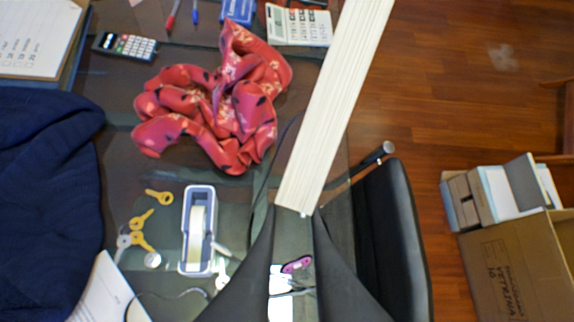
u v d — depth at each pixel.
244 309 0.115
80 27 0.687
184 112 0.597
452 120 1.701
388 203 0.589
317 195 0.173
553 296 1.004
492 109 1.771
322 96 0.162
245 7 0.770
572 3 2.237
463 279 1.392
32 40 0.628
